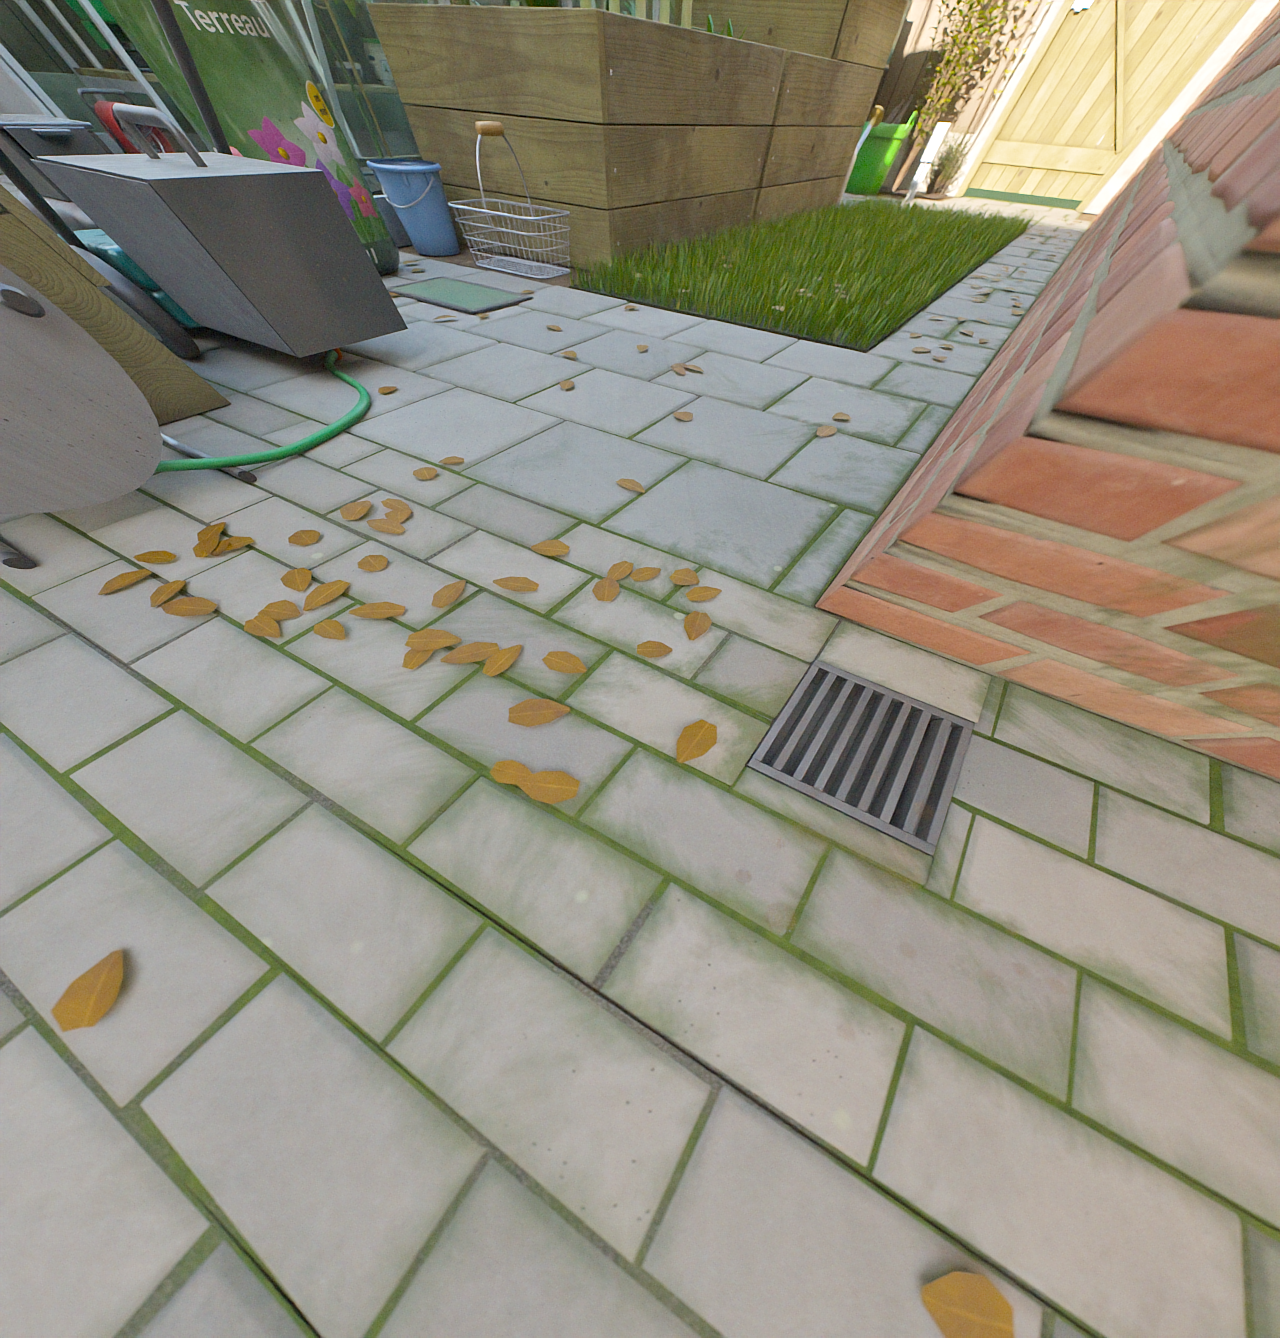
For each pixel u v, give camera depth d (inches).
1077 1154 8.41
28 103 53.26
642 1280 7.36
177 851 10.90
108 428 15.88
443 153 42.49
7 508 15.22
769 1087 8.76
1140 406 6.81
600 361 31.64
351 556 17.67
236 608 15.75
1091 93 84.16
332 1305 6.99
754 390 29.72
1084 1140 8.52
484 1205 7.68
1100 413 7.15
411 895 10.55
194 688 13.69
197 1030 8.89
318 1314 6.93
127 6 24.52
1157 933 10.81
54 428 14.88
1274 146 7.13
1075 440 7.74
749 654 15.56
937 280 45.09
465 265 45.78
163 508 19.04
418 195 41.97
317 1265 7.22
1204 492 7.48
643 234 45.47
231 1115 8.21
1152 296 6.75
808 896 11.03
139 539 17.75
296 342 24.07
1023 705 14.78
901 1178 8.14
